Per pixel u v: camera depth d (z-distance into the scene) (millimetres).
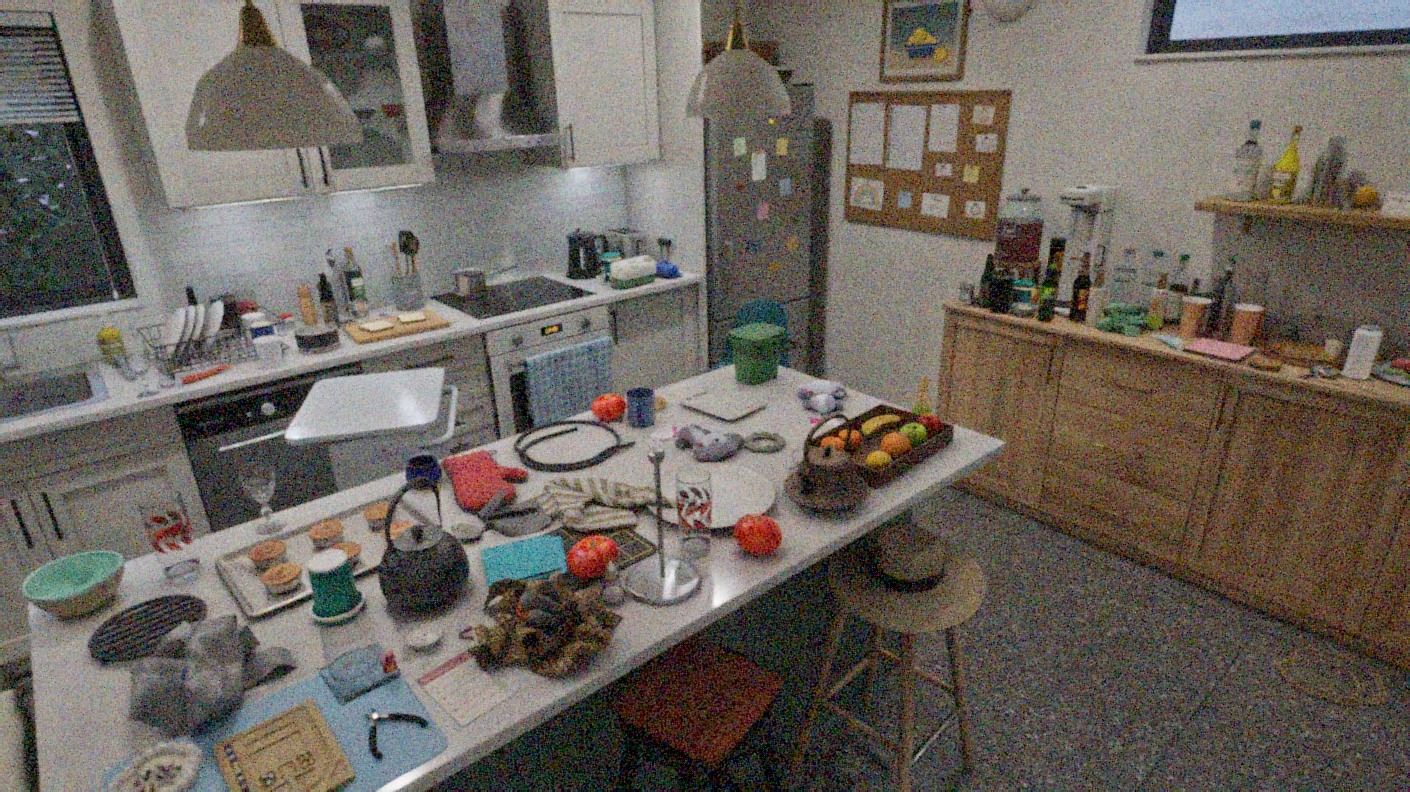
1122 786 2105
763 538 1547
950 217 3751
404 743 1147
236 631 1256
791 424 2175
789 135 3882
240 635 1312
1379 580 2451
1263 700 2378
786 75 4310
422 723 1171
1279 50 2634
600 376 3538
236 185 2720
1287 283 2803
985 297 3280
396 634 1379
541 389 3344
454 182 3545
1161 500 2905
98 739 1170
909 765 1897
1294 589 2649
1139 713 2342
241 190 2733
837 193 4254
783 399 2346
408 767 1106
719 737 1430
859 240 4223
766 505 1724
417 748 1138
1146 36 3000
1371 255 2605
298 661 1320
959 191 3679
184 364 2791
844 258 4336
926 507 3490
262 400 2718
